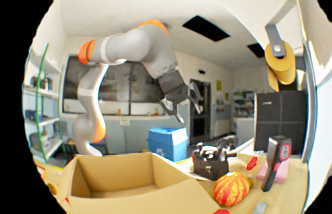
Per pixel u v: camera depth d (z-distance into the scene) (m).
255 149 1.015
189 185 0.218
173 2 1.509
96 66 0.482
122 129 2.496
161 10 1.704
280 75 0.327
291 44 0.324
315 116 0.326
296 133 0.669
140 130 2.776
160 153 1.693
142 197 0.153
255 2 0.191
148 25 0.292
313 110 0.322
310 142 0.307
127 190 0.314
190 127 3.731
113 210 0.097
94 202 0.087
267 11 0.208
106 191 0.257
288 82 0.397
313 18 0.095
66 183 0.087
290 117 0.748
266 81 4.058
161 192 0.180
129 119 2.627
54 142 0.822
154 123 3.022
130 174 0.340
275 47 0.265
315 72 0.284
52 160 0.695
